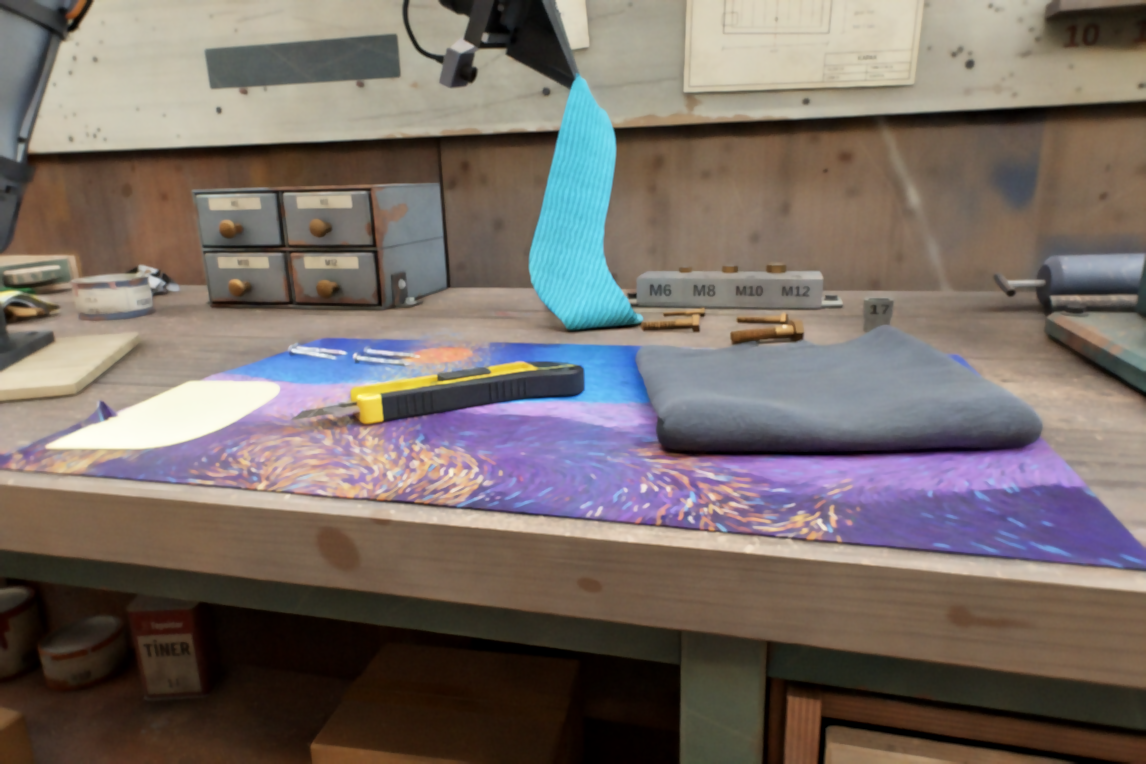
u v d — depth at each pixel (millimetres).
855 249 990
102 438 466
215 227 950
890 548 308
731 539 319
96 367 626
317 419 497
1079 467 385
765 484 372
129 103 1182
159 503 389
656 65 972
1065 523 323
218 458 430
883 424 400
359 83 1068
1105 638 286
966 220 948
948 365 476
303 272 935
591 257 761
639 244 1059
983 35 875
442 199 1121
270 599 432
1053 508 337
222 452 439
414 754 913
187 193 1224
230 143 1156
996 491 356
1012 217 935
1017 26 864
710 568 320
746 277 863
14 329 871
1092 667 290
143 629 1241
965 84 892
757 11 924
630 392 536
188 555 393
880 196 966
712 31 943
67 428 491
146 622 1238
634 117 995
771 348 582
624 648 381
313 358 673
